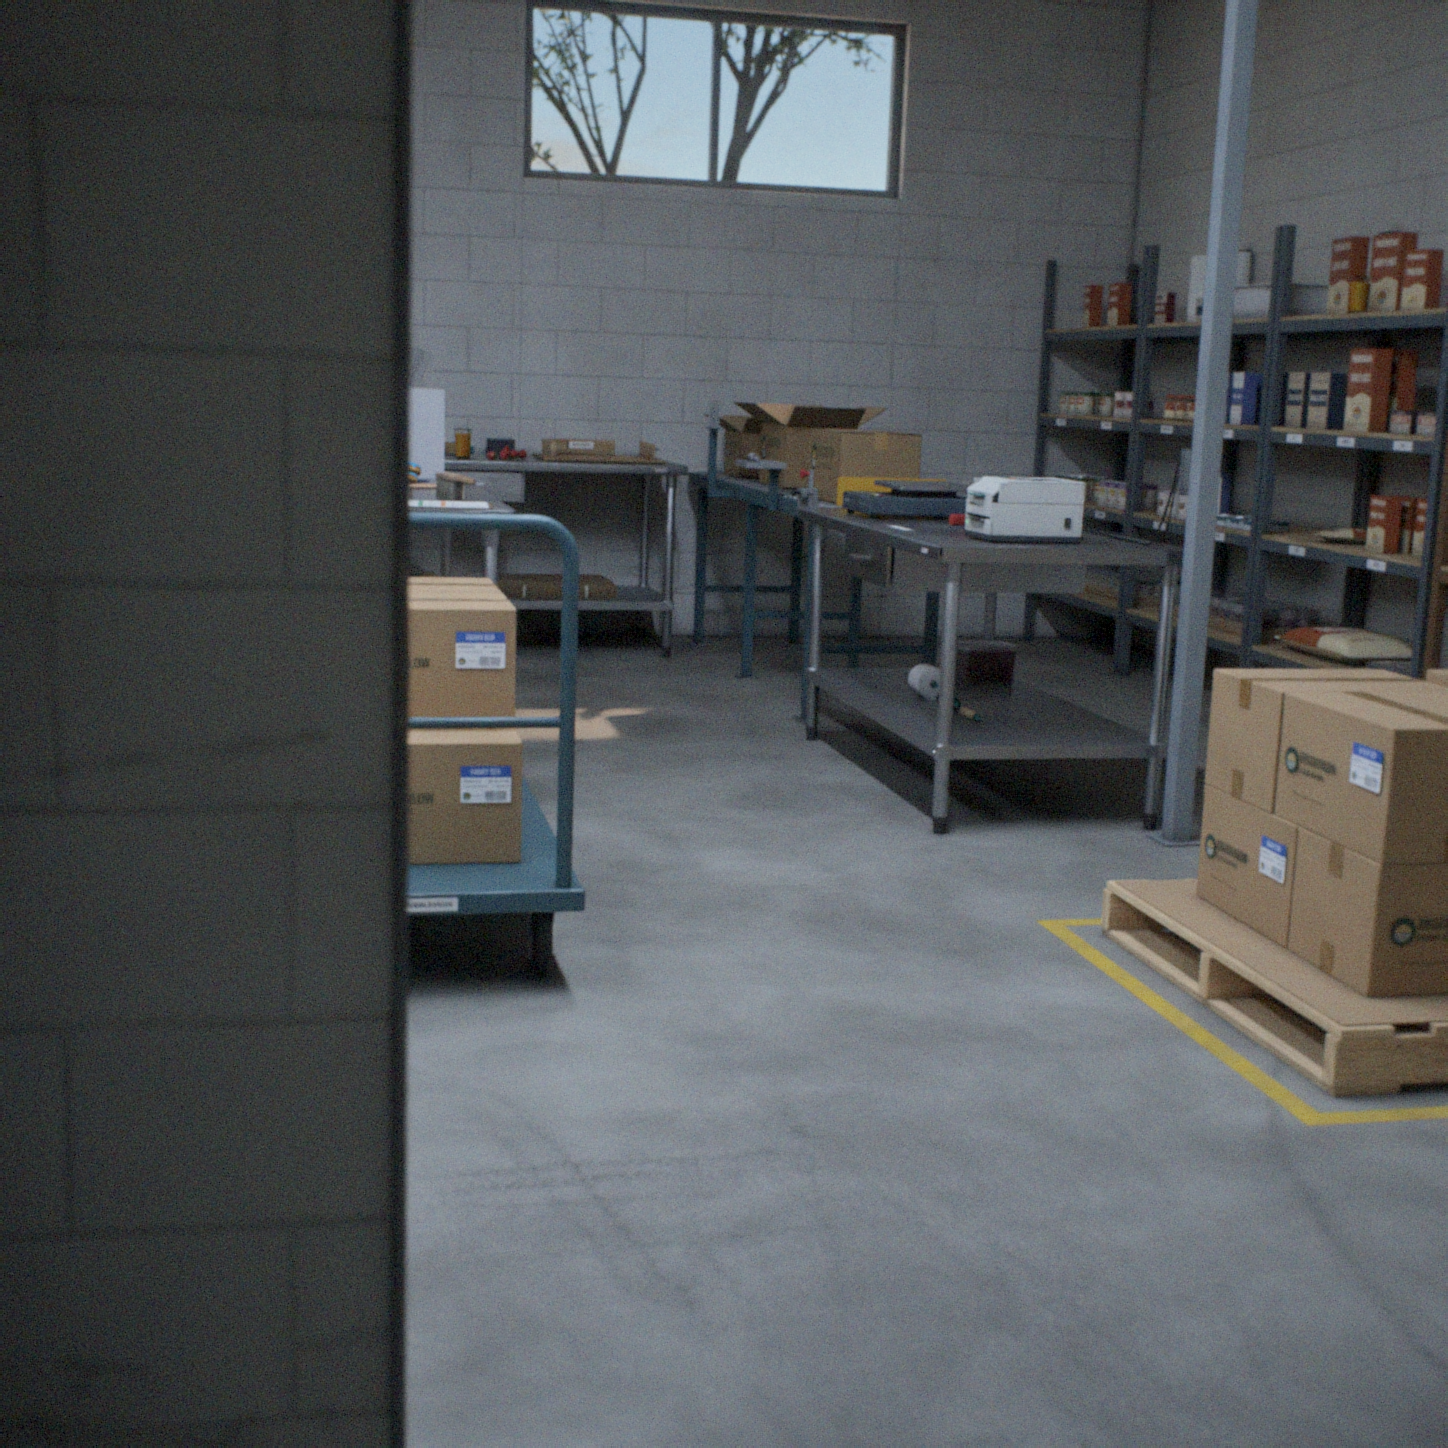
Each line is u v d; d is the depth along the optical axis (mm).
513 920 4272
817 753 6346
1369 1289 2631
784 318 8994
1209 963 3809
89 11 1572
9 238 1591
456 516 3538
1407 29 6983
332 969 1765
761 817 5376
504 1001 3716
